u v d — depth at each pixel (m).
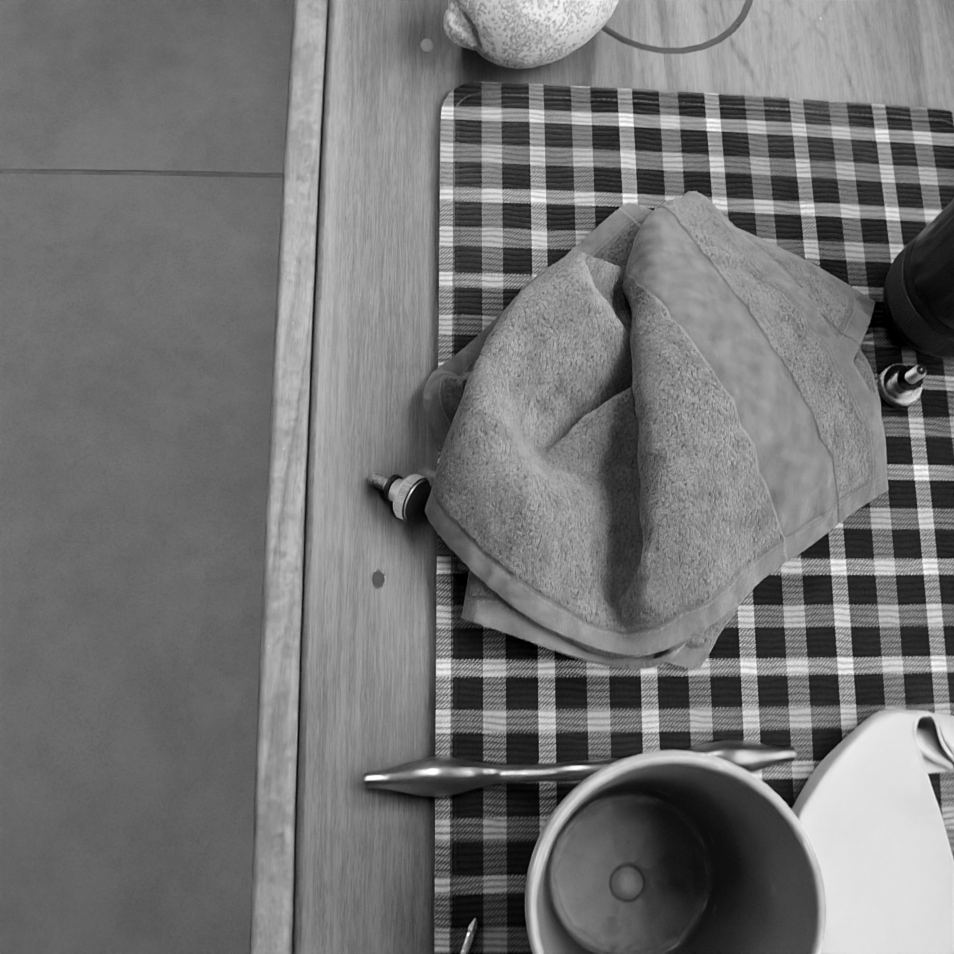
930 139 0.552
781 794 0.466
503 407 0.458
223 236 1.479
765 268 0.495
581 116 0.539
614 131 0.538
